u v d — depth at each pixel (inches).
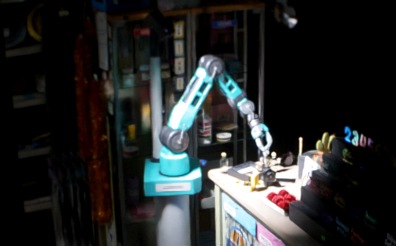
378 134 289.44
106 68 155.86
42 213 189.67
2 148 64.95
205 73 148.29
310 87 286.60
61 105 163.26
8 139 64.90
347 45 265.70
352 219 123.47
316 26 277.54
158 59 150.62
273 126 285.72
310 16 274.75
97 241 188.65
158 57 150.46
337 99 273.18
